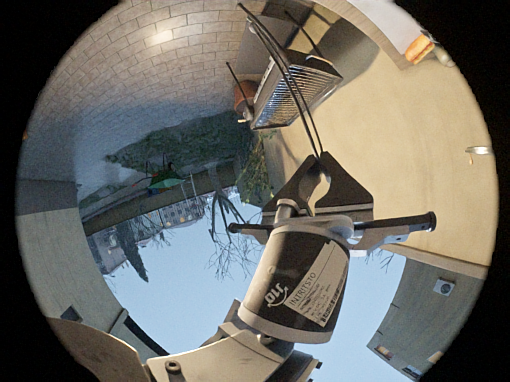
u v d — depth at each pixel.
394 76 0.209
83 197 1.668
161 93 0.839
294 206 0.092
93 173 1.277
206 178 5.439
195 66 0.703
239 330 0.053
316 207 0.090
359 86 0.414
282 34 0.418
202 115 1.555
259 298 0.052
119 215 4.361
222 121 1.902
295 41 0.546
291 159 1.362
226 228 4.151
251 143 2.421
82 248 0.947
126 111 0.771
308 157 0.139
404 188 0.403
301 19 0.329
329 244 0.058
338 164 0.104
